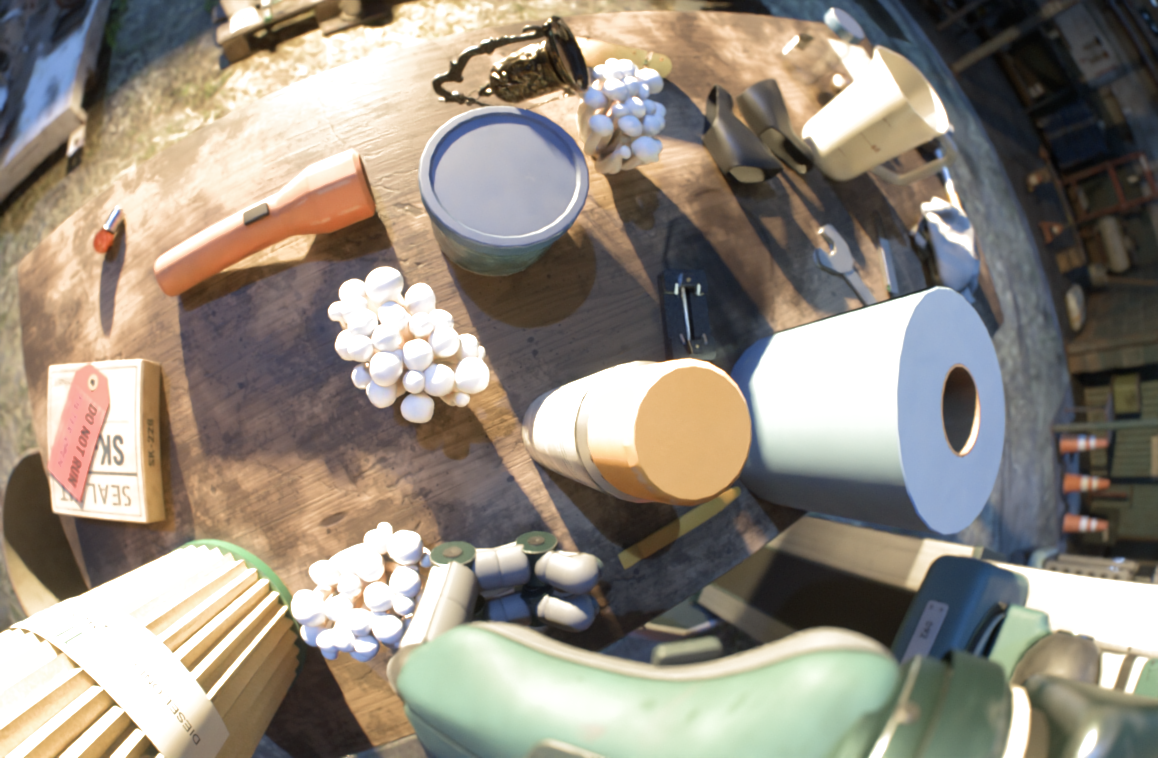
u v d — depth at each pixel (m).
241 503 0.296
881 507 0.247
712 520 0.392
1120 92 1.536
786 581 0.770
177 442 0.284
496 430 0.352
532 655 0.085
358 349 0.249
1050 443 2.112
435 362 0.327
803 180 0.454
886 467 0.228
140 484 0.248
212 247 0.267
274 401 0.310
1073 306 2.352
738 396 0.170
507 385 0.356
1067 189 3.041
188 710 0.126
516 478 0.353
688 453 0.163
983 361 0.251
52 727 0.051
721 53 0.446
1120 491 2.157
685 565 0.382
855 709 0.051
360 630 0.235
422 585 0.287
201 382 0.294
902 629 0.347
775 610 0.762
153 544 0.269
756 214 0.430
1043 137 3.006
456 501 0.340
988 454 0.246
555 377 0.366
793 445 0.308
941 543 0.495
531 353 0.363
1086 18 1.346
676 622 1.006
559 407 0.243
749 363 0.383
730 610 0.883
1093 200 2.715
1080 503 2.379
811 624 0.664
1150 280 1.956
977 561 0.319
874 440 0.234
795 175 0.452
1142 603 0.166
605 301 0.381
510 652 0.086
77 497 0.225
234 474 0.297
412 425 0.336
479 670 0.082
